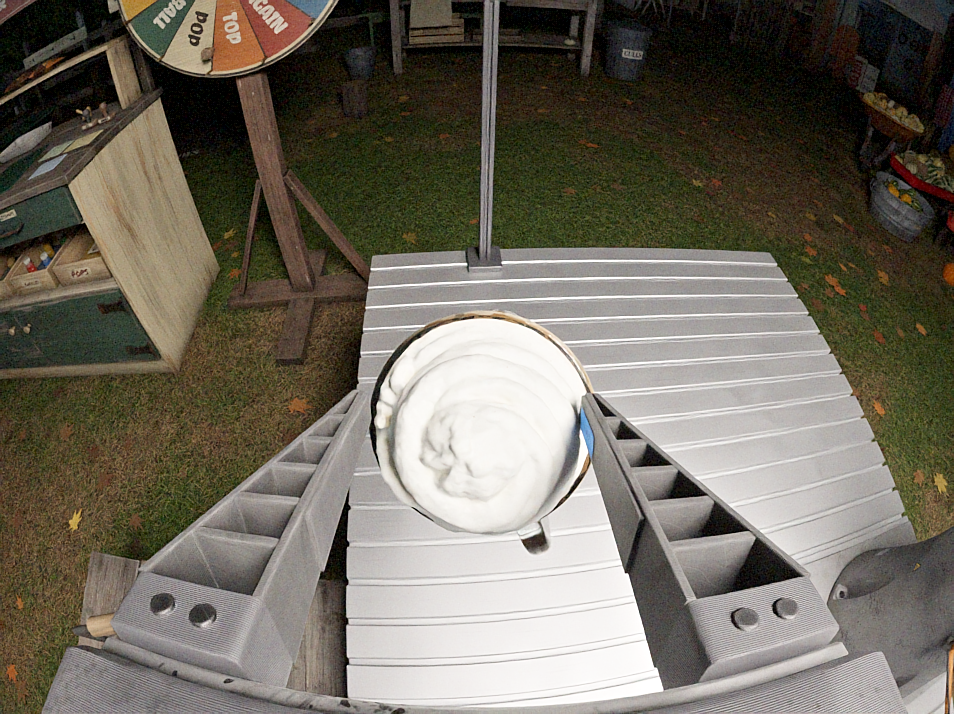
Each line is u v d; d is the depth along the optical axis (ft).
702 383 2.285
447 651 1.490
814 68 18.795
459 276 2.731
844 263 6.975
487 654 1.488
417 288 2.661
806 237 7.370
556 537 1.789
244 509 0.274
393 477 0.452
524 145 8.754
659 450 0.344
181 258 5.163
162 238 4.673
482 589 1.650
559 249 2.918
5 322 3.874
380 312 2.537
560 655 1.486
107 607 1.784
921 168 8.114
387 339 2.417
